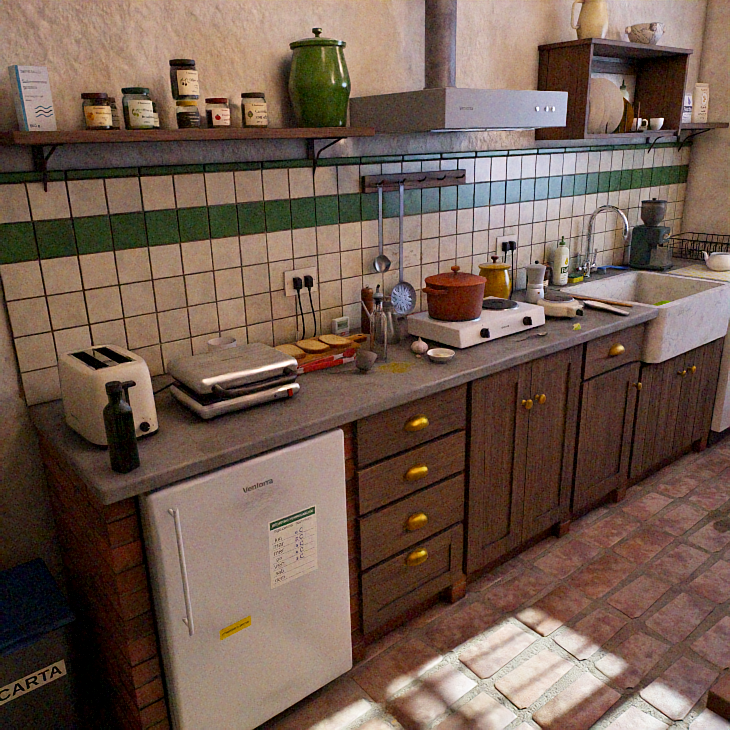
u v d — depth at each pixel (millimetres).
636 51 2937
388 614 2129
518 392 2286
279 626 1808
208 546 1600
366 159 2370
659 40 3355
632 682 2018
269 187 2162
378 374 2035
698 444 3438
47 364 1858
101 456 1545
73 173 1778
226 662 1721
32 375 1841
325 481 1788
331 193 2318
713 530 2775
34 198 1740
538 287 2829
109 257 1896
